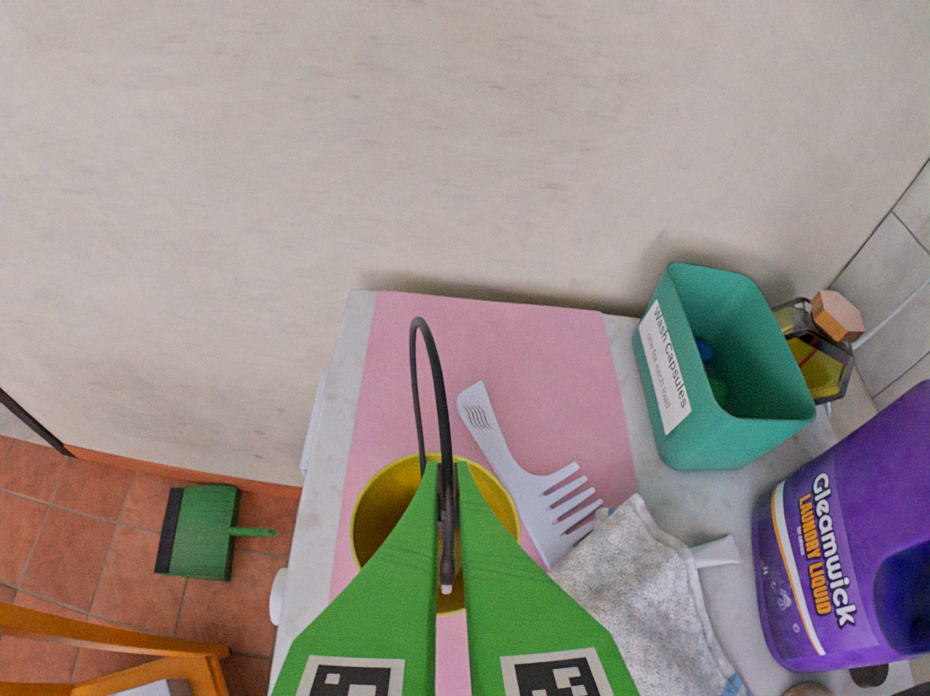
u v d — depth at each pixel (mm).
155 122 352
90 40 282
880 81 283
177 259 491
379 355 409
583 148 379
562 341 445
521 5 285
